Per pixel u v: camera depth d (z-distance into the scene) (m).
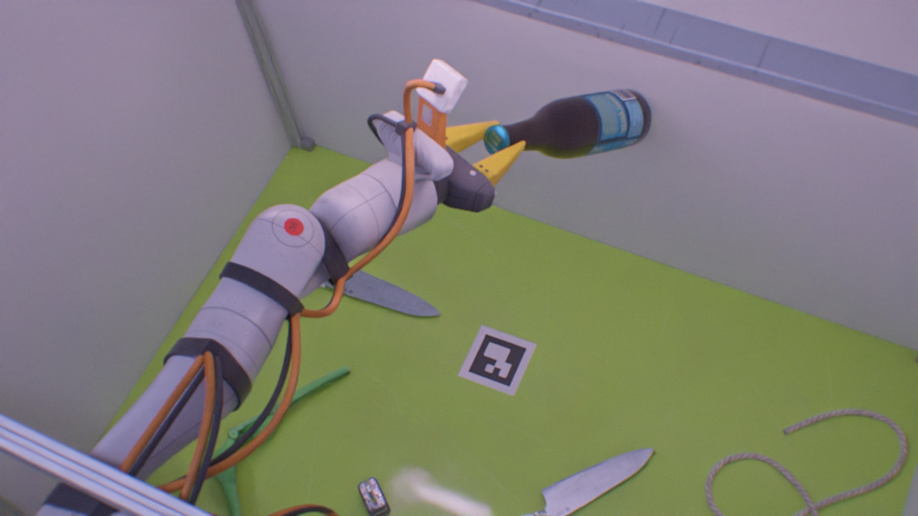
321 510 0.989
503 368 1.605
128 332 1.589
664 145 1.420
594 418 1.550
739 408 1.536
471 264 1.702
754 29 1.178
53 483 1.541
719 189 1.446
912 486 1.447
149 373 1.660
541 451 1.533
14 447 0.721
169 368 0.856
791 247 1.482
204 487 1.556
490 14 1.357
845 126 1.239
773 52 0.808
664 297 1.638
